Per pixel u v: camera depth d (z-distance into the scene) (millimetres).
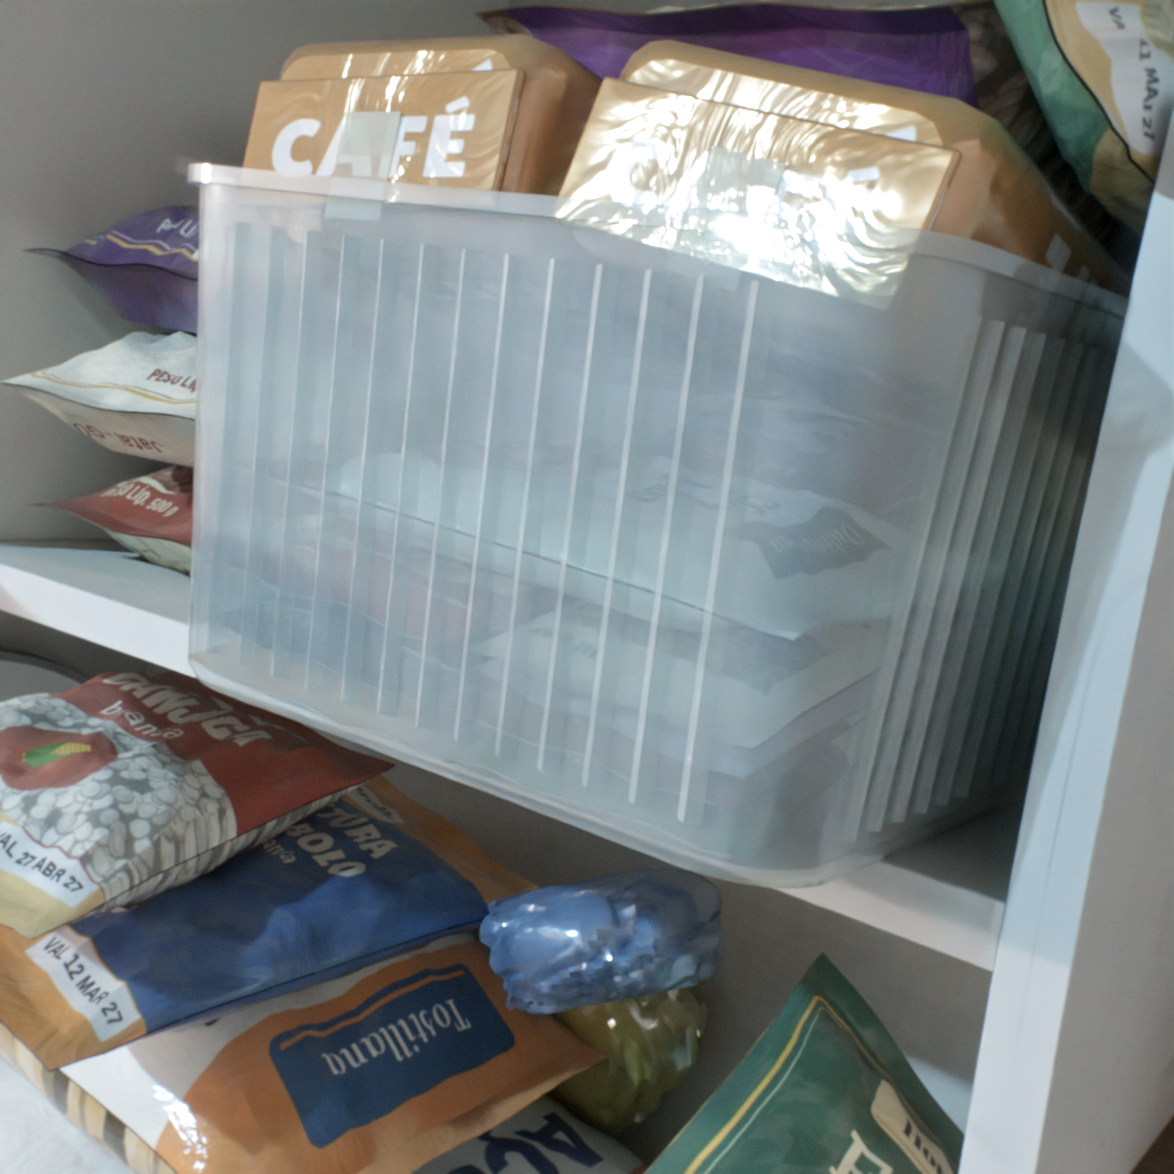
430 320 588
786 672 318
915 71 356
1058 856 310
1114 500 302
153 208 578
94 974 506
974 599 477
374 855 589
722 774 310
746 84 305
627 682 317
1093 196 319
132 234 523
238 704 659
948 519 454
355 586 366
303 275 488
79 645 846
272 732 593
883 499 427
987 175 284
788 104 299
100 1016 490
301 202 368
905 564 356
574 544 319
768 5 358
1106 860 317
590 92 354
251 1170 506
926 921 327
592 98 354
